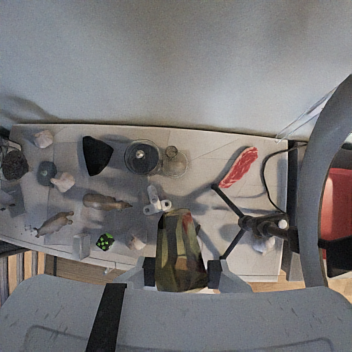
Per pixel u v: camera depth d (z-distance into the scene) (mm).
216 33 233
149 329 84
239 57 273
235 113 465
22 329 70
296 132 519
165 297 105
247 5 181
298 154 532
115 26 230
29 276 791
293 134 537
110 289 106
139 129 562
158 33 242
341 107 119
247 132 576
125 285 112
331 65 242
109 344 68
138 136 559
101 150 527
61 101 463
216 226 519
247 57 270
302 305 93
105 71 337
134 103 464
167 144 552
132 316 90
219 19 209
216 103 428
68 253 529
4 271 656
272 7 176
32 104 478
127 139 560
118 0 188
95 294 102
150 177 543
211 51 269
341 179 513
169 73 336
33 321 77
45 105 486
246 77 320
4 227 546
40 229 480
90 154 537
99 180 548
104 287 109
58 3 183
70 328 78
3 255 637
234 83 344
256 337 78
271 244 452
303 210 191
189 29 231
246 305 98
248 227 416
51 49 270
